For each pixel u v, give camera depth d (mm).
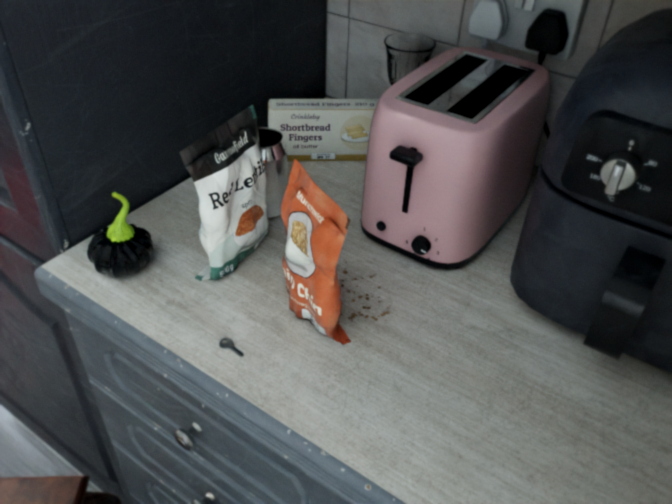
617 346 568
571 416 610
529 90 746
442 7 926
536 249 651
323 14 1049
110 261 716
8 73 641
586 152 549
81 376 995
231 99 940
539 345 682
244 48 920
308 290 654
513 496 543
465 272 774
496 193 744
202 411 708
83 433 1179
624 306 543
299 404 612
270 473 686
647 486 554
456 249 748
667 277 568
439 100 717
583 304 637
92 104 738
